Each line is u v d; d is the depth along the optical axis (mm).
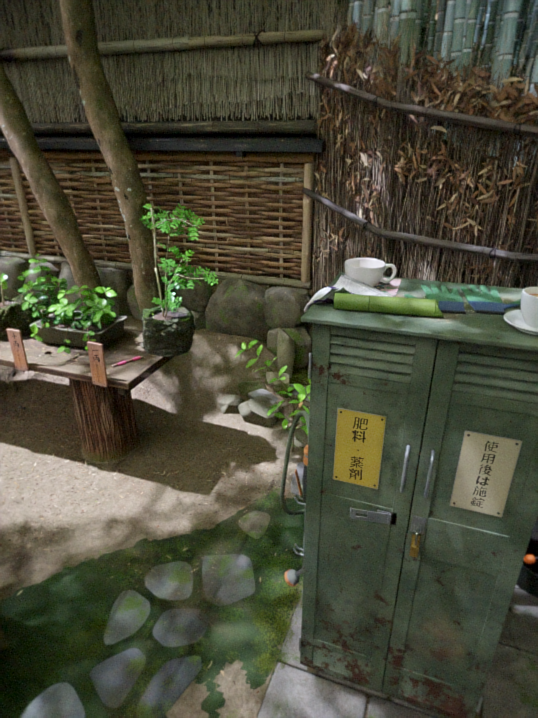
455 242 2356
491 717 1623
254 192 3298
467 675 1439
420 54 2237
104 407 2730
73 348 2736
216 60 3055
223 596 2044
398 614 1430
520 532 1176
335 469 1291
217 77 3116
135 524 2425
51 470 2814
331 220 3051
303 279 3392
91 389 2666
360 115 2626
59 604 2011
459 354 1058
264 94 3052
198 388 3383
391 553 1343
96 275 3671
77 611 1982
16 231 4166
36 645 1850
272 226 3389
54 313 2799
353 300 1126
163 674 1750
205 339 3608
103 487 2680
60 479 2741
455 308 1144
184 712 1638
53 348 2737
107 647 1843
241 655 1815
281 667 1764
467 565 1271
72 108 3550
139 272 3453
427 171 2376
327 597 1509
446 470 1179
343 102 2729
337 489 1320
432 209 2440
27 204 3994
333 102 2805
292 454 2945
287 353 3368
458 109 2207
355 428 1217
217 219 3468
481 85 2121
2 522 2438
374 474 1254
